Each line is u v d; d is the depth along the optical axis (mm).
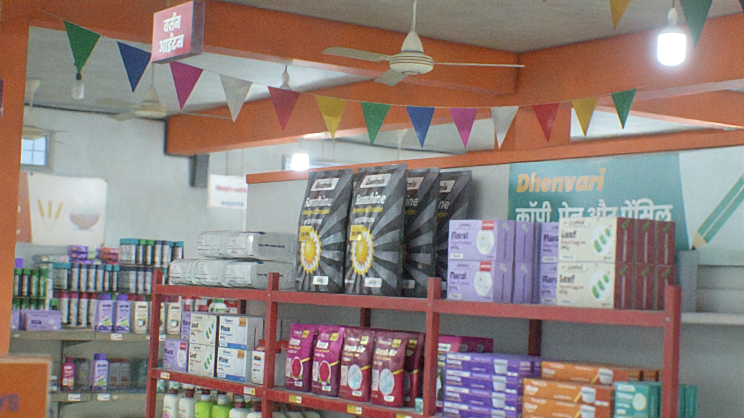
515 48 8107
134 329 7614
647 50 7342
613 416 3234
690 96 9067
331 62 7493
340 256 4313
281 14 7322
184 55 4021
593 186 3823
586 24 7299
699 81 7017
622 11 3912
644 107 8826
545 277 3651
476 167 4293
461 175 4256
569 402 3340
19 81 6506
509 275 3633
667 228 3336
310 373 4391
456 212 4205
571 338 3868
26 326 7269
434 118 8913
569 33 7570
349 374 4151
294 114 10404
